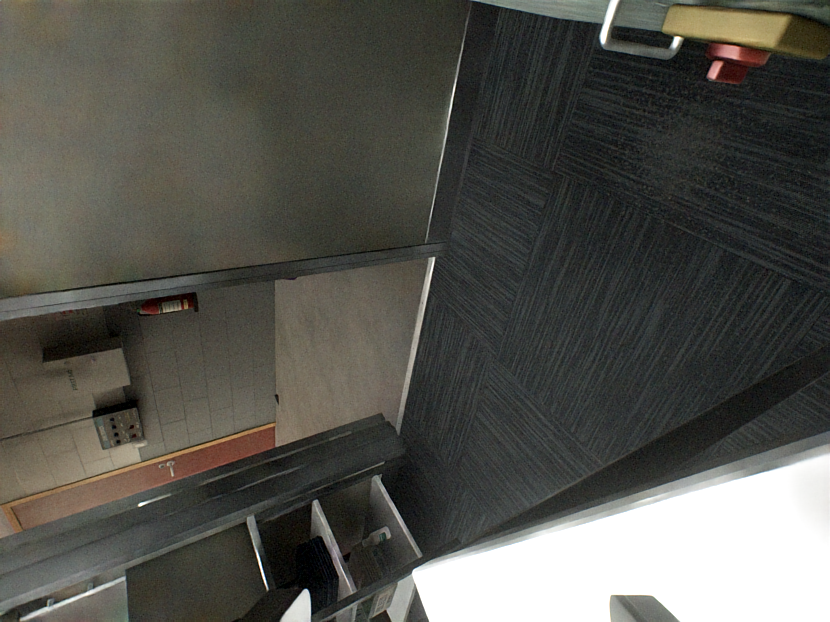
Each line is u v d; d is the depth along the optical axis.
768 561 0.098
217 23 0.916
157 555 1.666
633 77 0.931
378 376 2.269
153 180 1.007
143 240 1.063
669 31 0.360
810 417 0.767
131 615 1.474
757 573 0.100
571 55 1.046
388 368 2.155
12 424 3.277
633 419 1.060
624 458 0.332
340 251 1.364
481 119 1.336
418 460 2.041
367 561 2.069
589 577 0.143
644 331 1.001
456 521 1.839
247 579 1.613
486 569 0.194
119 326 3.295
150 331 3.437
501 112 1.263
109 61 0.862
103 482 3.941
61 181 0.923
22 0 0.763
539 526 0.176
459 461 1.745
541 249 1.218
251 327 3.884
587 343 1.138
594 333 1.115
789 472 0.092
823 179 0.704
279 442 4.672
